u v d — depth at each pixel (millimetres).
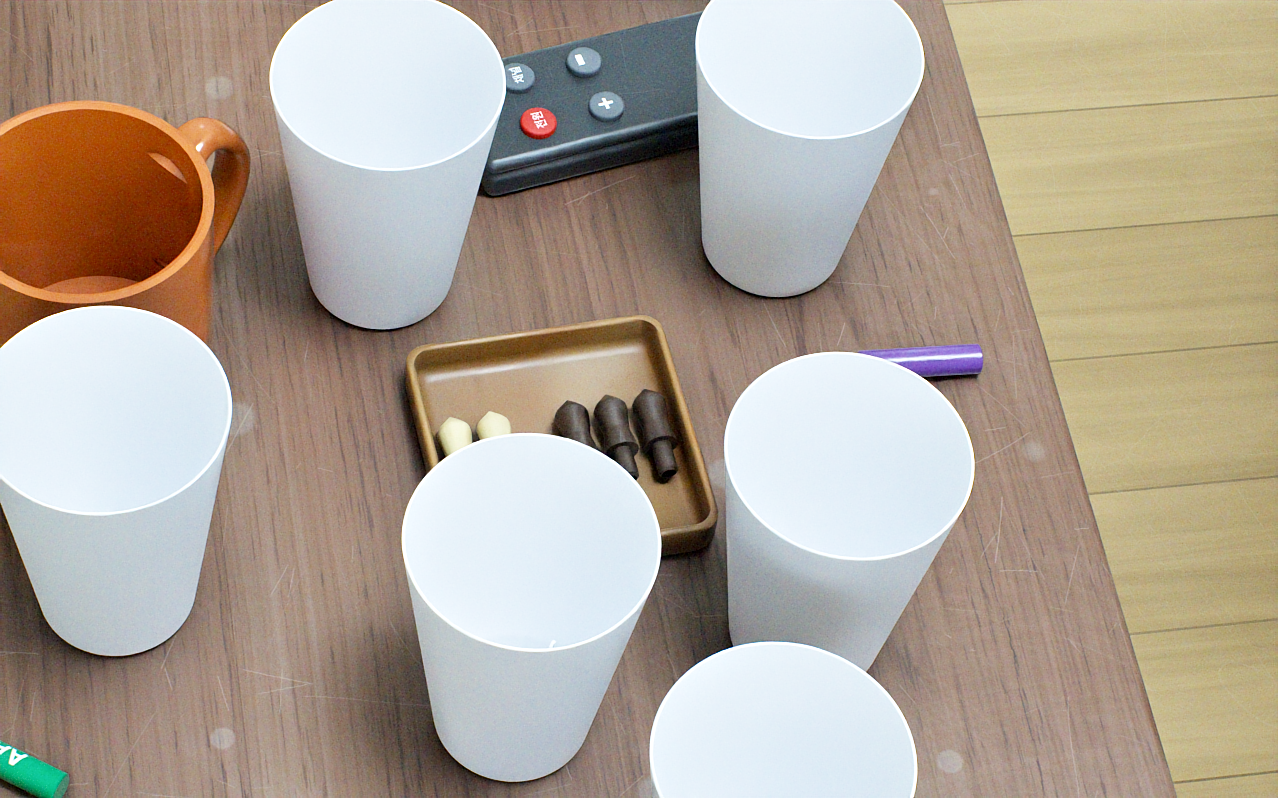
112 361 990
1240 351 1516
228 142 1050
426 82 1082
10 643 1023
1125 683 1052
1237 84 1614
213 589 1042
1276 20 1642
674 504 1073
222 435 969
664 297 1126
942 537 959
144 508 933
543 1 1201
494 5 1198
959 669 1050
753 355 1115
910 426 1000
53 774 986
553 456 966
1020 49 1614
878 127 1042
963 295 1139
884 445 1012
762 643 925
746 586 994
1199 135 1592
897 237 1151
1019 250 1540
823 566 951
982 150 1179
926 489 1005
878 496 1028
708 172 1089
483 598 1014
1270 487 1473
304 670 1027
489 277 1125
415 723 1020
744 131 1046
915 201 1162
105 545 948
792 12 1094
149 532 949
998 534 1082
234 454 1072
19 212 1059
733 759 966
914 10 1215
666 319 1121
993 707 1043
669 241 1141
